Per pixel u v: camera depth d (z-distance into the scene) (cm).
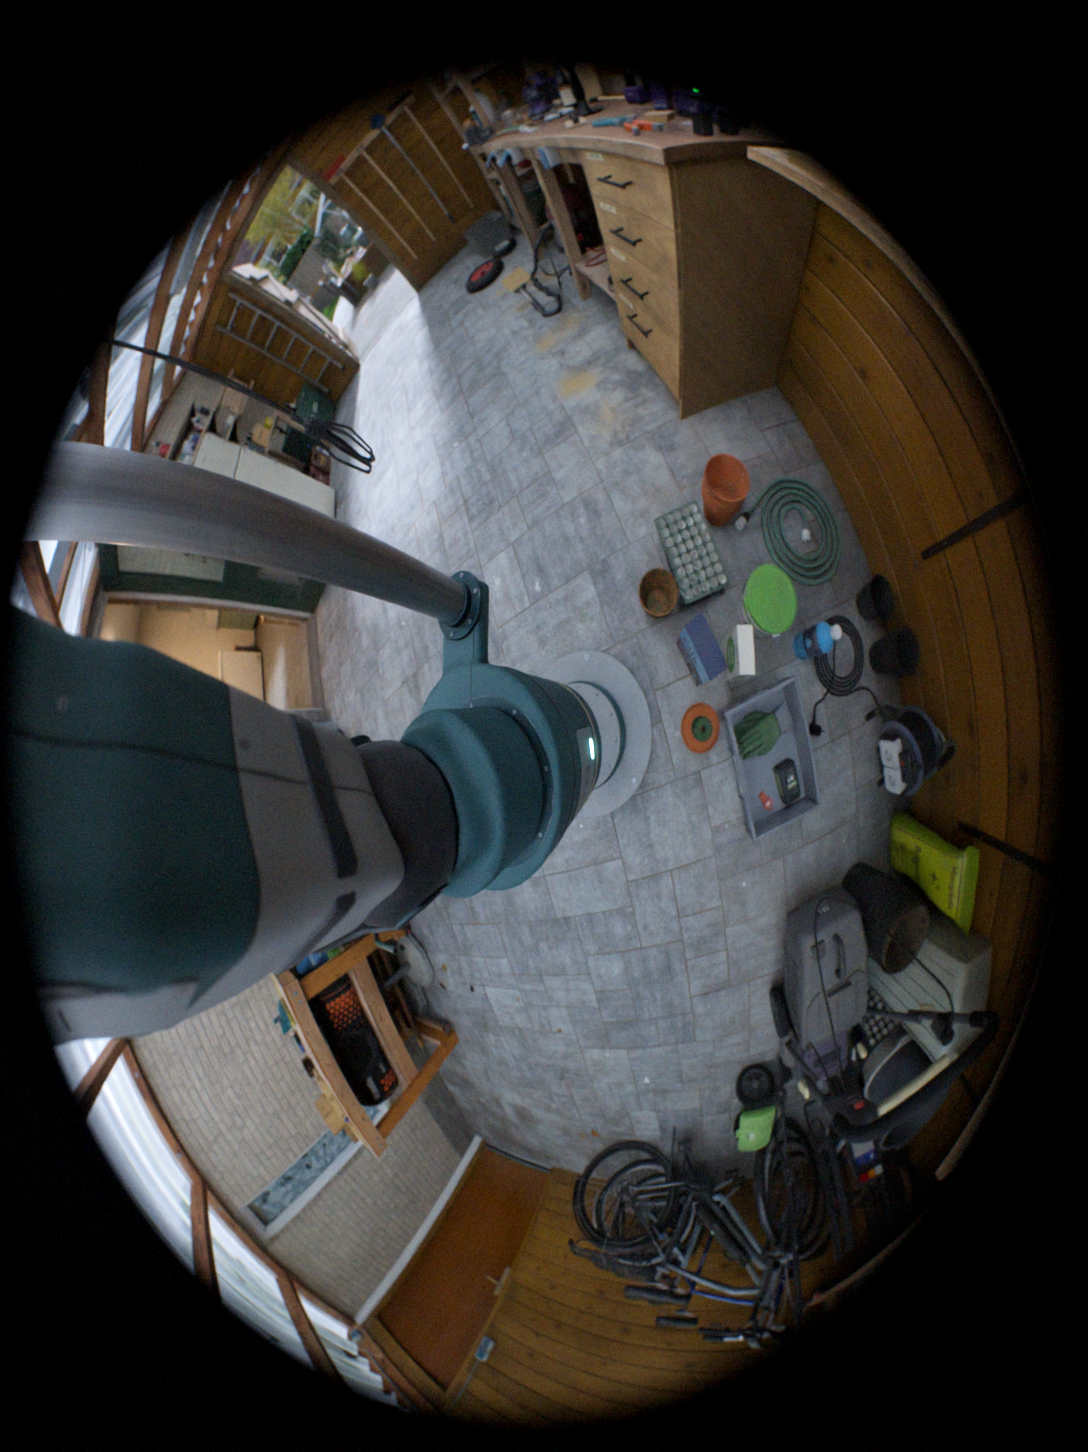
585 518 103.4
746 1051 84.2
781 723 73.8
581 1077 127.7
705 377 59.2
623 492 95.1
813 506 60.2
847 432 34.6
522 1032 143.4
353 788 13.8
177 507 5.8
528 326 100.4
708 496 68.7
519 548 117.8
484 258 103.6
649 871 104.6
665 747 98.8
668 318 44.1
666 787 99.7
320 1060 85.5
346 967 123.0
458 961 160.4
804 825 74.9
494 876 26.8
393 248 85.0
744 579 79.1
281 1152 59.5
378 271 177.5
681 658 93.3
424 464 141.0
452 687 40.0
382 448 161.3
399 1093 158.3
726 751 88.5
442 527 136.9
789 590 61.4
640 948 108.0
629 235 27.2
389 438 157.2
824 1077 44.2
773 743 75.7
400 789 18.5
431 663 146.3
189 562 97.2
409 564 26.5
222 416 97.9
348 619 186.0
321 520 16.5
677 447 82.3
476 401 120.7
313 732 12.1
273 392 142.7
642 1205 70.9
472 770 25.9
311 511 15.6
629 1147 110.8
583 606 107.9
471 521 128.0
